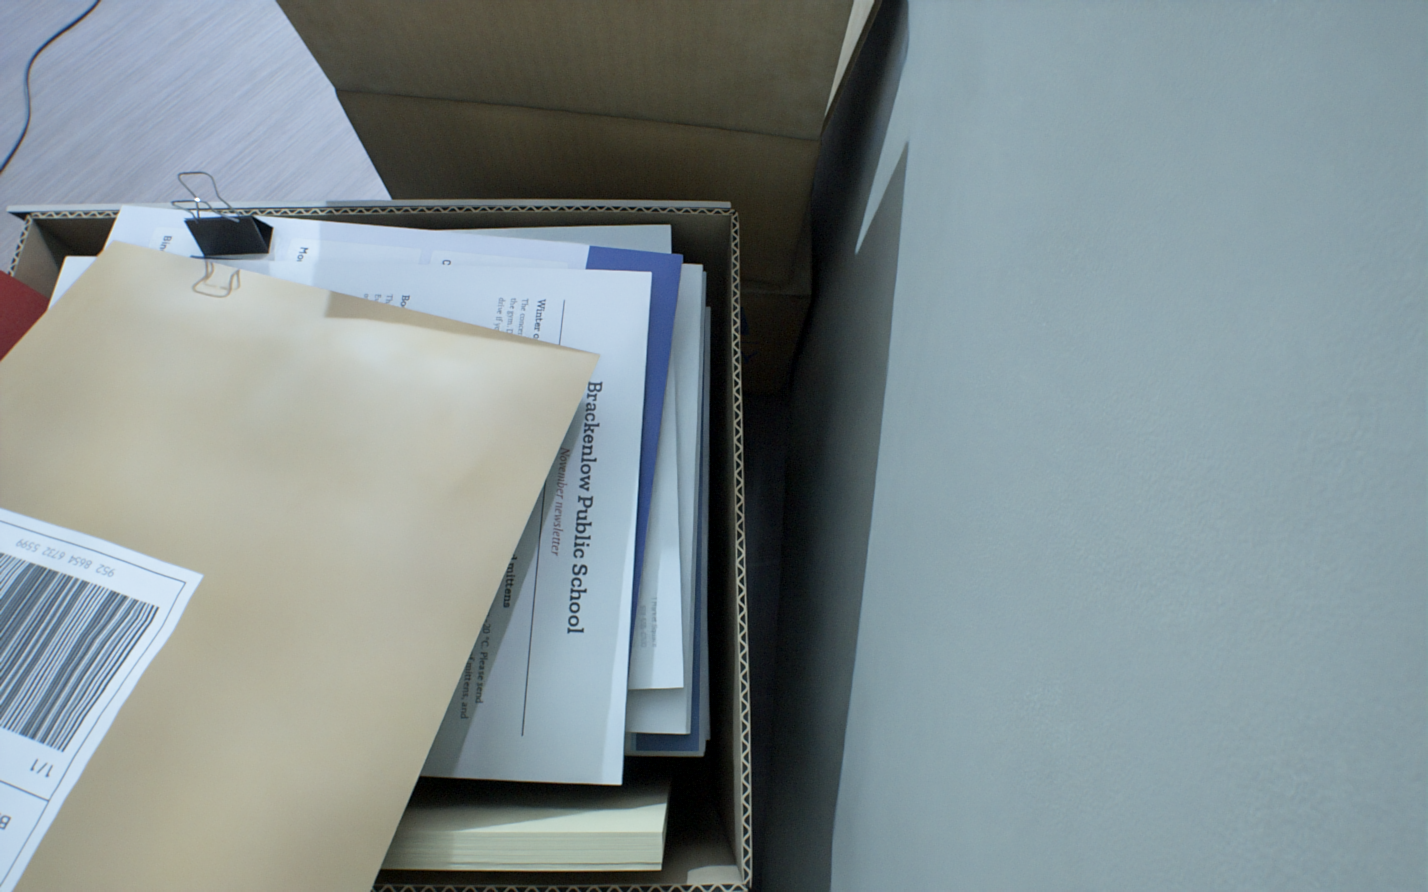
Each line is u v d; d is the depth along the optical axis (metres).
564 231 0.367
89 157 0.758
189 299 0.306
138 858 0.202
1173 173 0.116
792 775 0.470
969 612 0.193
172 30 0.819
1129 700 0.117
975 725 0.181
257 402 0.280
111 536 0.246
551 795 0.315
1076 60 0.153
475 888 0.271
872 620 0.299
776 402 0.705
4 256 0.716
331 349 0.294
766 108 0.376
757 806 0.592
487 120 0.407
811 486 0.506
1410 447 0.071
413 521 0.259
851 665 0.330
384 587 0.246
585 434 0.320
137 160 0.759
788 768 0.490
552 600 0.298
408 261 0.348
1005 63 0.196
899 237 0.308
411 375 0.288
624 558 0.305
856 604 0.331
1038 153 0.171
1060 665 0.141
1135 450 0.122
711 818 0.458
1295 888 0.080
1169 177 0.117
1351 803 0.074
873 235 0.363
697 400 0.356
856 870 0.282
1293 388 0.088
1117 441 0.128
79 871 0.198
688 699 0.312
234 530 0.253
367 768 0.222
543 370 0.298
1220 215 0.104
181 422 0.274
